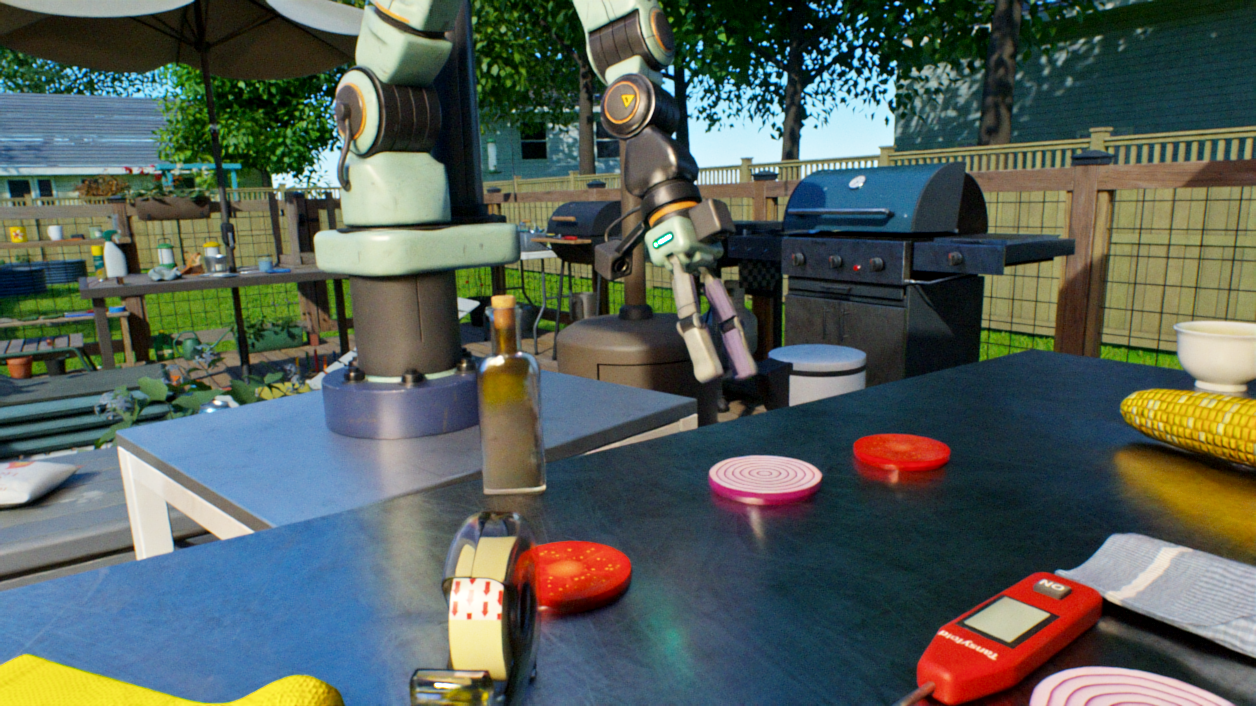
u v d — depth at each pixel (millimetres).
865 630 367
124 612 405
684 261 566
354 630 381
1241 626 335
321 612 399
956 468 573
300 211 6513
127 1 3647
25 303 13984
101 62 4800
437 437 727
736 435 667
